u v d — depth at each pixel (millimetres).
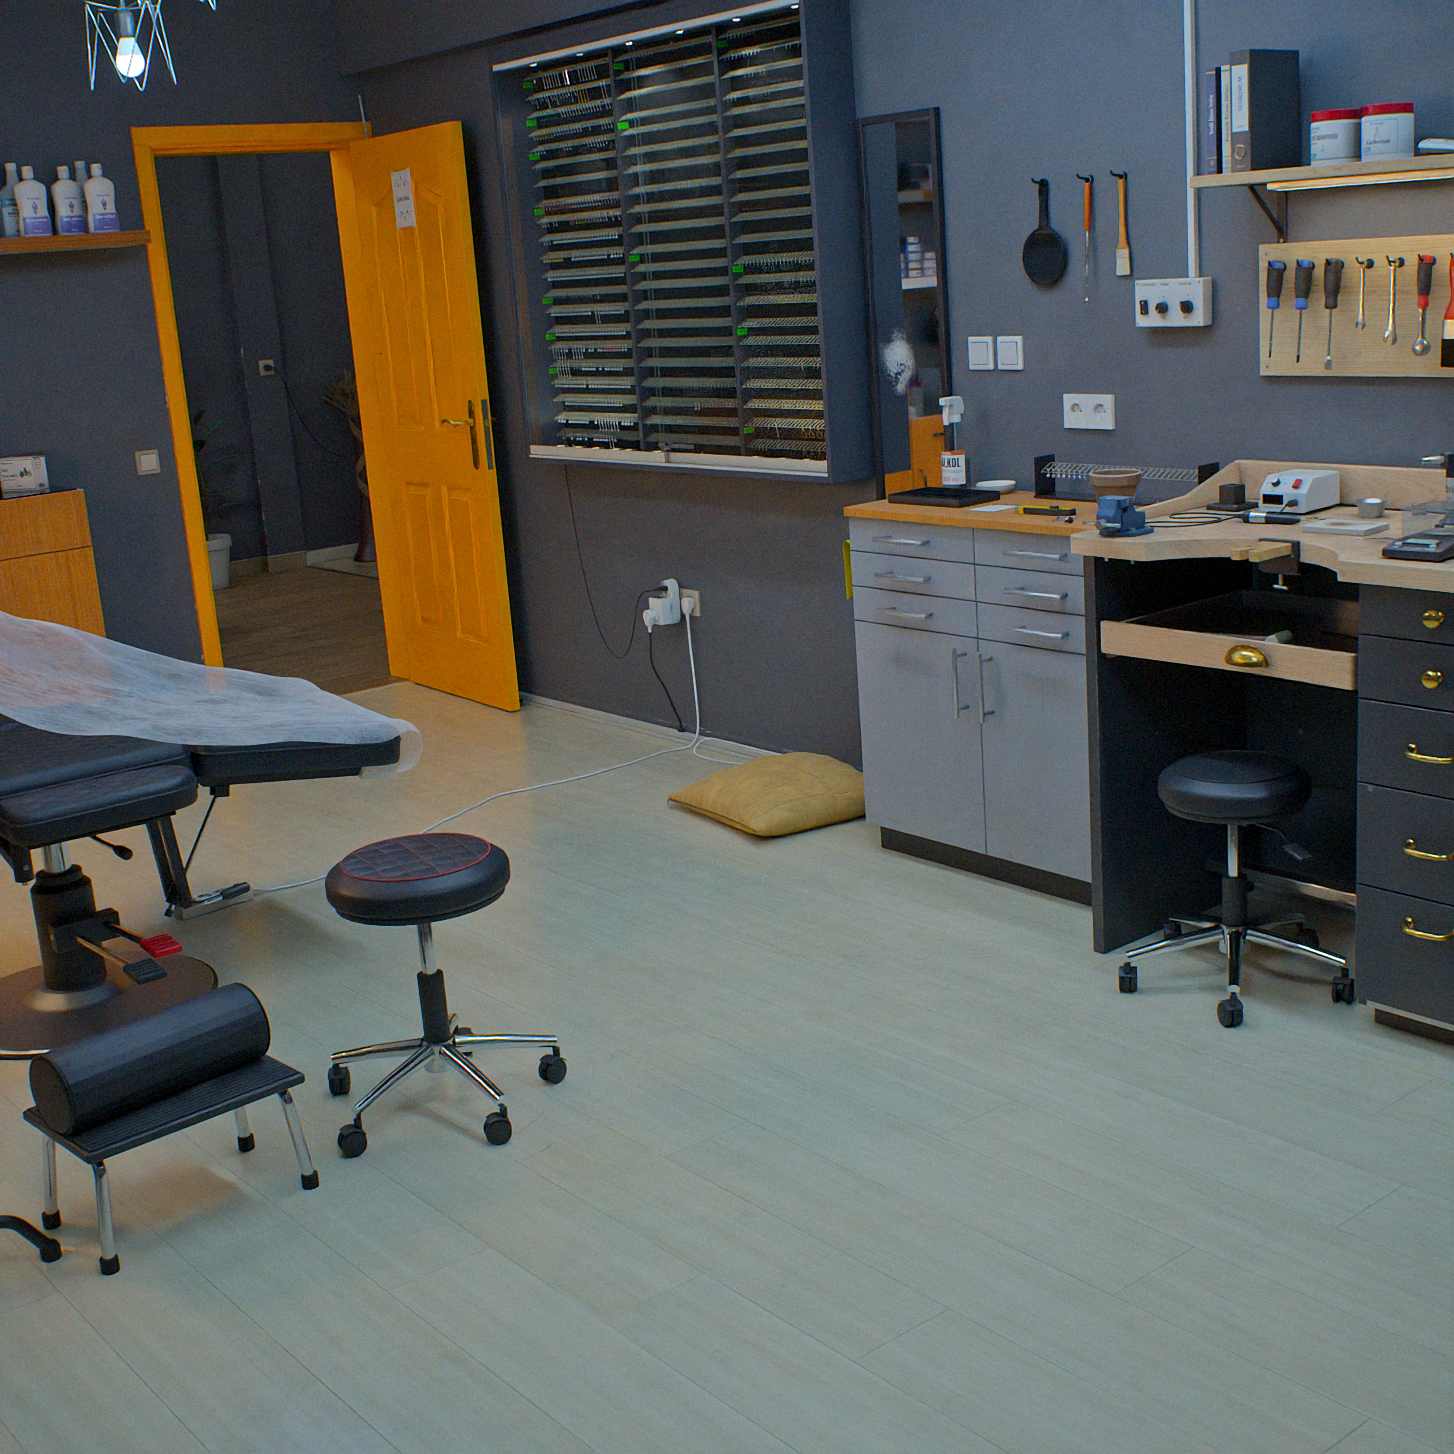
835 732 5538
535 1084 3652
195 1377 2740
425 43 6305
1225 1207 3006
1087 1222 2993
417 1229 3126
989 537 4323
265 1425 2612
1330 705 4107
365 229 6878
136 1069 3089
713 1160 3292
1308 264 3938
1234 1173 3111
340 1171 3350
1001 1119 3365
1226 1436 2436
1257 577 4262
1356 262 3883
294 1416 2629
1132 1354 2631
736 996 4012
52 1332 2886
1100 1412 2507
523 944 4413
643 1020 3922
